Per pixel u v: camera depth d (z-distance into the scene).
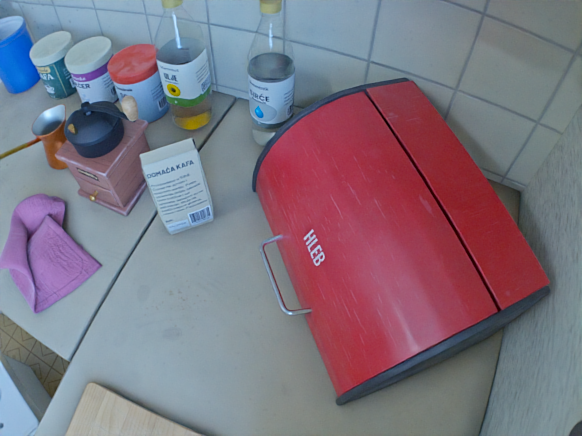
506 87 0.573
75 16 0.786
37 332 0.551
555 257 0.497
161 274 0.620
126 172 0.640
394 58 0.622
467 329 0.406
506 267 0.440
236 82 0.800
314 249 0.535
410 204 0.489
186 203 0.602
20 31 0.749
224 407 0.518
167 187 0.558
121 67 0.692
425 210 0.484
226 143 0.765
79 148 0.571
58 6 0.774
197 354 0.557
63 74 0.783
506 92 0.580
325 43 0.650
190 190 0.582
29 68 0.825
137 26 0.759
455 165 0.517
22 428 0.862
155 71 0.707
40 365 1.317
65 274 0.593
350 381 0.478
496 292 0.423
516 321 0.557
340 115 0.572
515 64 0.534
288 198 0.586
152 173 0.531
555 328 0.426
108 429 0.467
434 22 0.541
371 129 0.551
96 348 0.549
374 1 0.552
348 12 0.585
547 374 0.399
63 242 0.617
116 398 0.492
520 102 0.582
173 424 0.481
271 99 0.653
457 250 0.455
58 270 0.589
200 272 0.625
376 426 0.509
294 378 0.545
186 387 0.530
